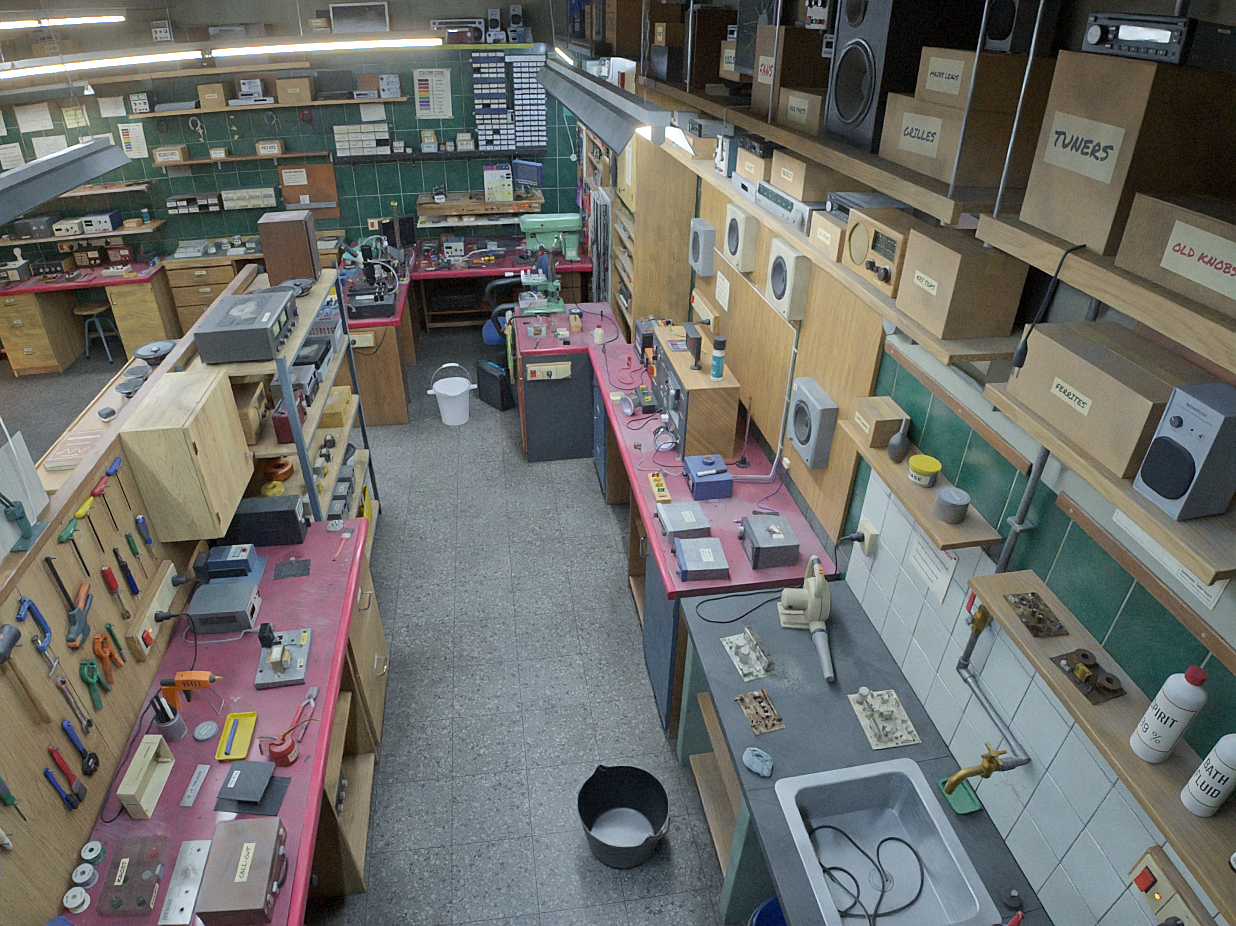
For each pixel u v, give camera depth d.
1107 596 1.421
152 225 5.981
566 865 2.594
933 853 1.839
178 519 2.298
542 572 3.975
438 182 6.414
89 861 1.675
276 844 1.698
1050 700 1.598
